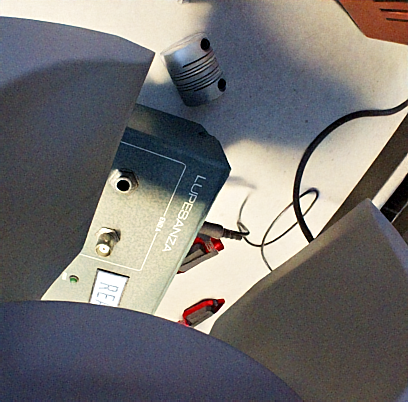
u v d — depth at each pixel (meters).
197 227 0.159
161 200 0.146
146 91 0.184
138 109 0.158
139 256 0.165
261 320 0.072
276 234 0.315
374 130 0.264
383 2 0.134
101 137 0.052
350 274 0.051
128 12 0.150
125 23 0.153
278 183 0.269
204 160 0.136
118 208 0.146
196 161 0.136
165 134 0.139
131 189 0.136
